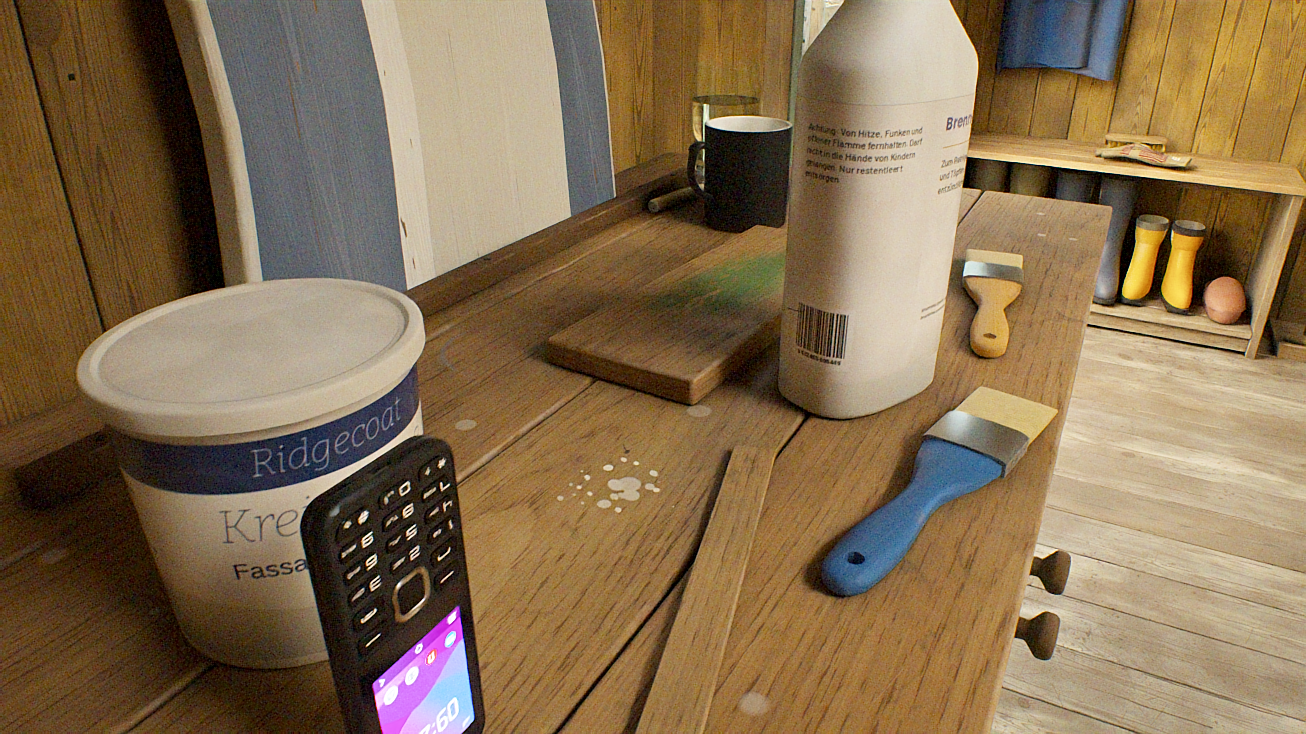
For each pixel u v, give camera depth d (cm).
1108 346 250.2
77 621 34.2
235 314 33.8
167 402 27.3
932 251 47.3
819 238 45.4
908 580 36.8
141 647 33.0
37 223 48.6
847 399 48.5
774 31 138.3
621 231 82.0
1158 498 180.4
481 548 38.9
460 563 26.1
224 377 28.8
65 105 48.5
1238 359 242.3
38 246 48.9
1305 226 251.4
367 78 58.0
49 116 48.0
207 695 30.9
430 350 57.9
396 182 61.6
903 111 42.0
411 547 23.9
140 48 51.7
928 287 48.3
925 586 36.4
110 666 32.1
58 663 32.1
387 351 30.3
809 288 47.0
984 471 42.5
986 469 42.7
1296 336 245.3
